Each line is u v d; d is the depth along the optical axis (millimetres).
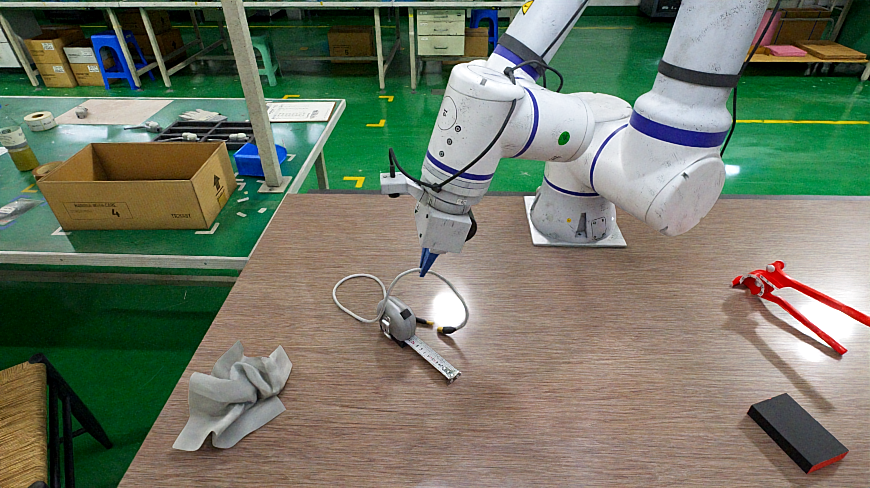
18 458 1114
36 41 4507
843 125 3813
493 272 1000
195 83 4832
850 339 841
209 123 1858
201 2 4100
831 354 815
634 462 664
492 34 5907
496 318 891
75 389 1836
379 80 4852
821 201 1214
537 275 990
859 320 767
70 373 1898
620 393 756
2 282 2352
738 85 4620
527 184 3092
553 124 645
